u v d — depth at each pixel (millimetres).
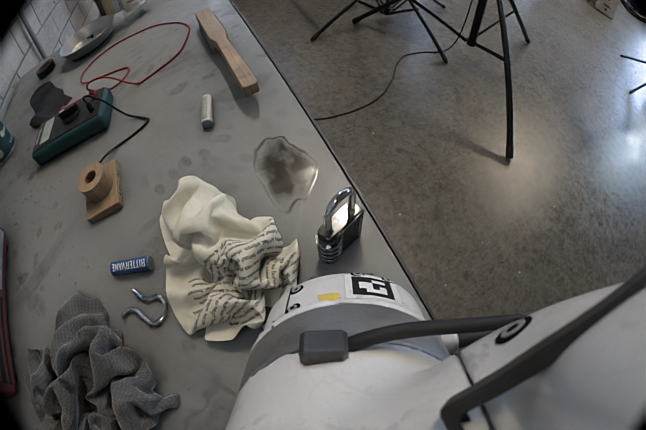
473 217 1270
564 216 1260
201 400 239
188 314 265
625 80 1839
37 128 412
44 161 362
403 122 1499
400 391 60
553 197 1306
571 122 1535
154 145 365
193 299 265
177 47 467
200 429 227
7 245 307
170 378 247
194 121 379
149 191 335
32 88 487
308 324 96
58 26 823
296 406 65
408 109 1539
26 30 569
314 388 69
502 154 1414
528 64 1772
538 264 1167
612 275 1115
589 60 1901
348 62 1714
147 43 487
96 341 223
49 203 335
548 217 1260
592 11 2538
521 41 1910
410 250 1216
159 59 455
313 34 1863
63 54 486
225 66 428
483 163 1390
